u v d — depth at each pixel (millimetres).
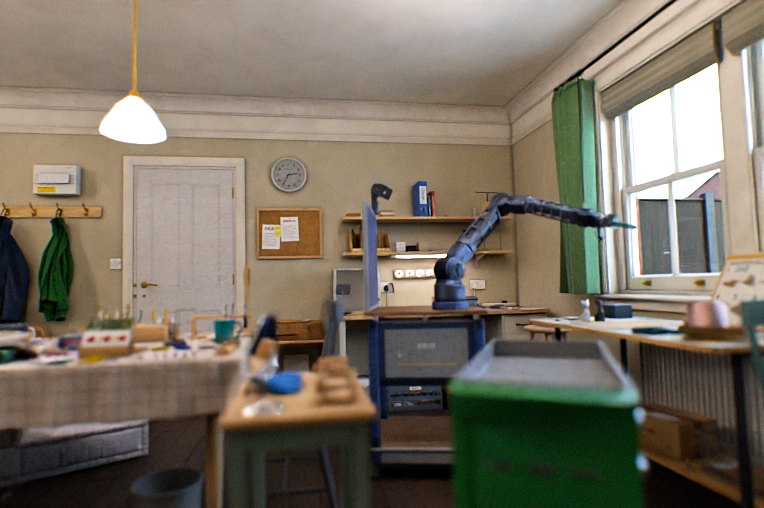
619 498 858
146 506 1608
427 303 4187
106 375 1480
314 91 3857
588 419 872
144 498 1602
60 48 3072
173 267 3864
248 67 3405
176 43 3045
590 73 3205
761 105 2165
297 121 4094
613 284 3053
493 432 944
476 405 947
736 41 2158
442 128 4312
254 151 4017
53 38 2948
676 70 2493
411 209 4216
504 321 3639
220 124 3983
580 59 3269
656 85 2646
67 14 2696
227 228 3942
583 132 3071
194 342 1995
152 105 3877
